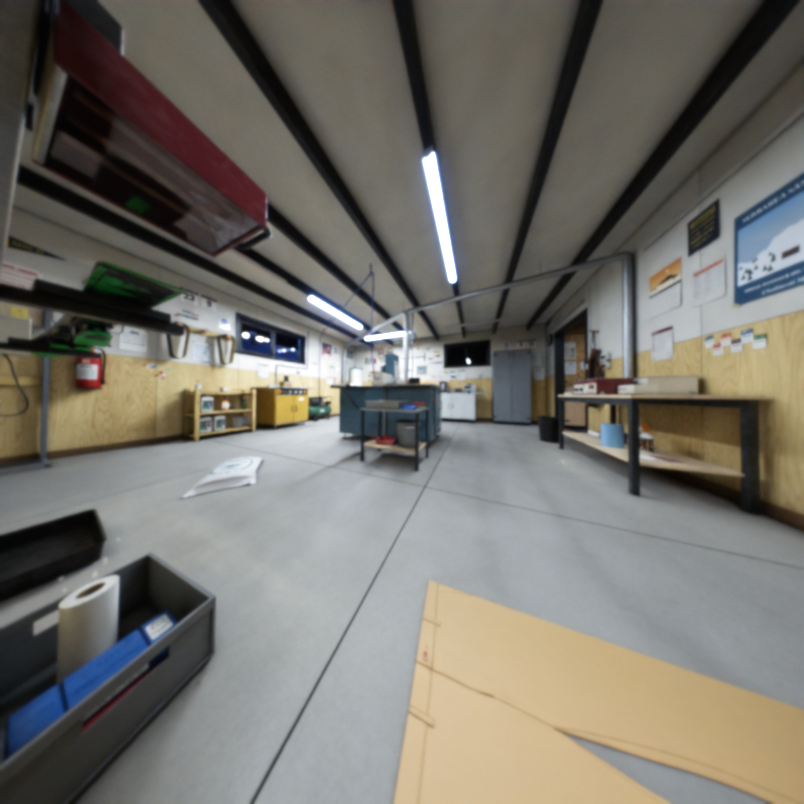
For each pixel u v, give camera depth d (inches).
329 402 199.61
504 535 36.14
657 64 38.78
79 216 73.26
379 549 32.66
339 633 21.16
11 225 68.94
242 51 34.83
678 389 56.33
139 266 95.21
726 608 23.94
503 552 32.23
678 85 41.38
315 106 44.78
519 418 168.34
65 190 62.98
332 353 223.90
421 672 18.07
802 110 37.85
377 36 35.97
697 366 56.35
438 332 206.31
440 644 20.12
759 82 40.90
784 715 15.83
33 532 33.67
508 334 188.78
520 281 98.99
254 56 36.26
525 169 56.96
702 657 19.43
